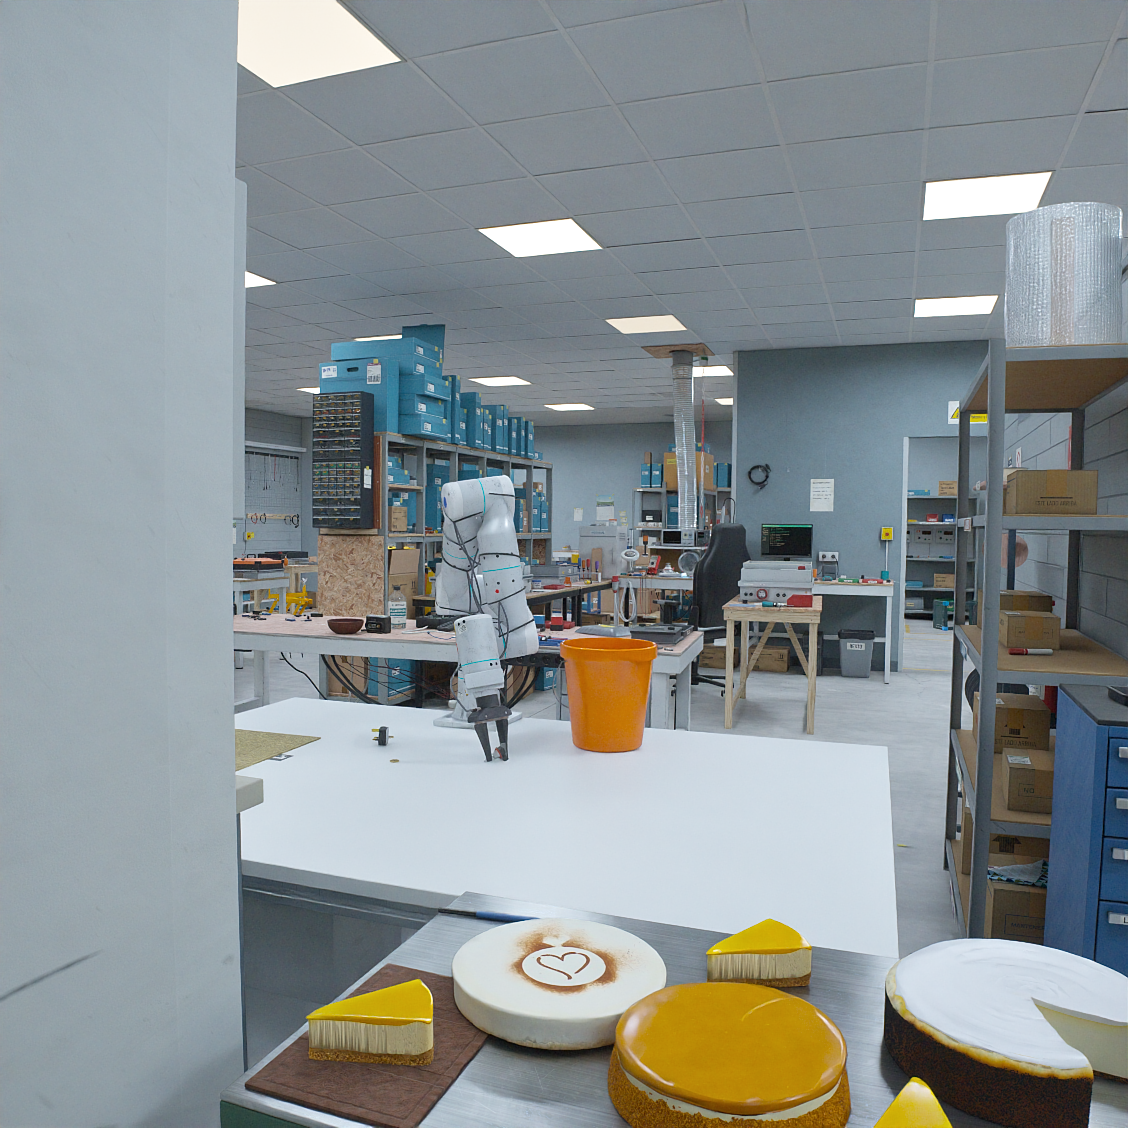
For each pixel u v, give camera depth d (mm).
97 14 791
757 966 978
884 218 4847
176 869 921
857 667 7910
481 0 2842
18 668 744
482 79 3377
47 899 773
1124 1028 789
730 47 3117
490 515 2382
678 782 2090
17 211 728
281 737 2466
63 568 785
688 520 8873
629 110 3628
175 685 917
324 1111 759
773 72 3288
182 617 924
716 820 1818
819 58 3174
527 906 1196
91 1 784
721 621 6998
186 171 907
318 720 2707
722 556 6866
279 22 2951
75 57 772
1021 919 2423
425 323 7602
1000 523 2299
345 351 6357
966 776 2744
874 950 1246
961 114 3575
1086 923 1747
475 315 7300
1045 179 4195
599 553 8355
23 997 748
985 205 4575
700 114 3652
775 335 7923
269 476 13720
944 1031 778
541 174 4327
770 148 3966
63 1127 785
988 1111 743
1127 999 824
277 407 13163
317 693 6949
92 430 810
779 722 6075
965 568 3374
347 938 2017
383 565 6097
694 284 6288
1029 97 3401
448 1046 857
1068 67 3155
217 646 974
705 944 1088
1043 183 4246
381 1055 825
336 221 5015
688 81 3372
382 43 3093
